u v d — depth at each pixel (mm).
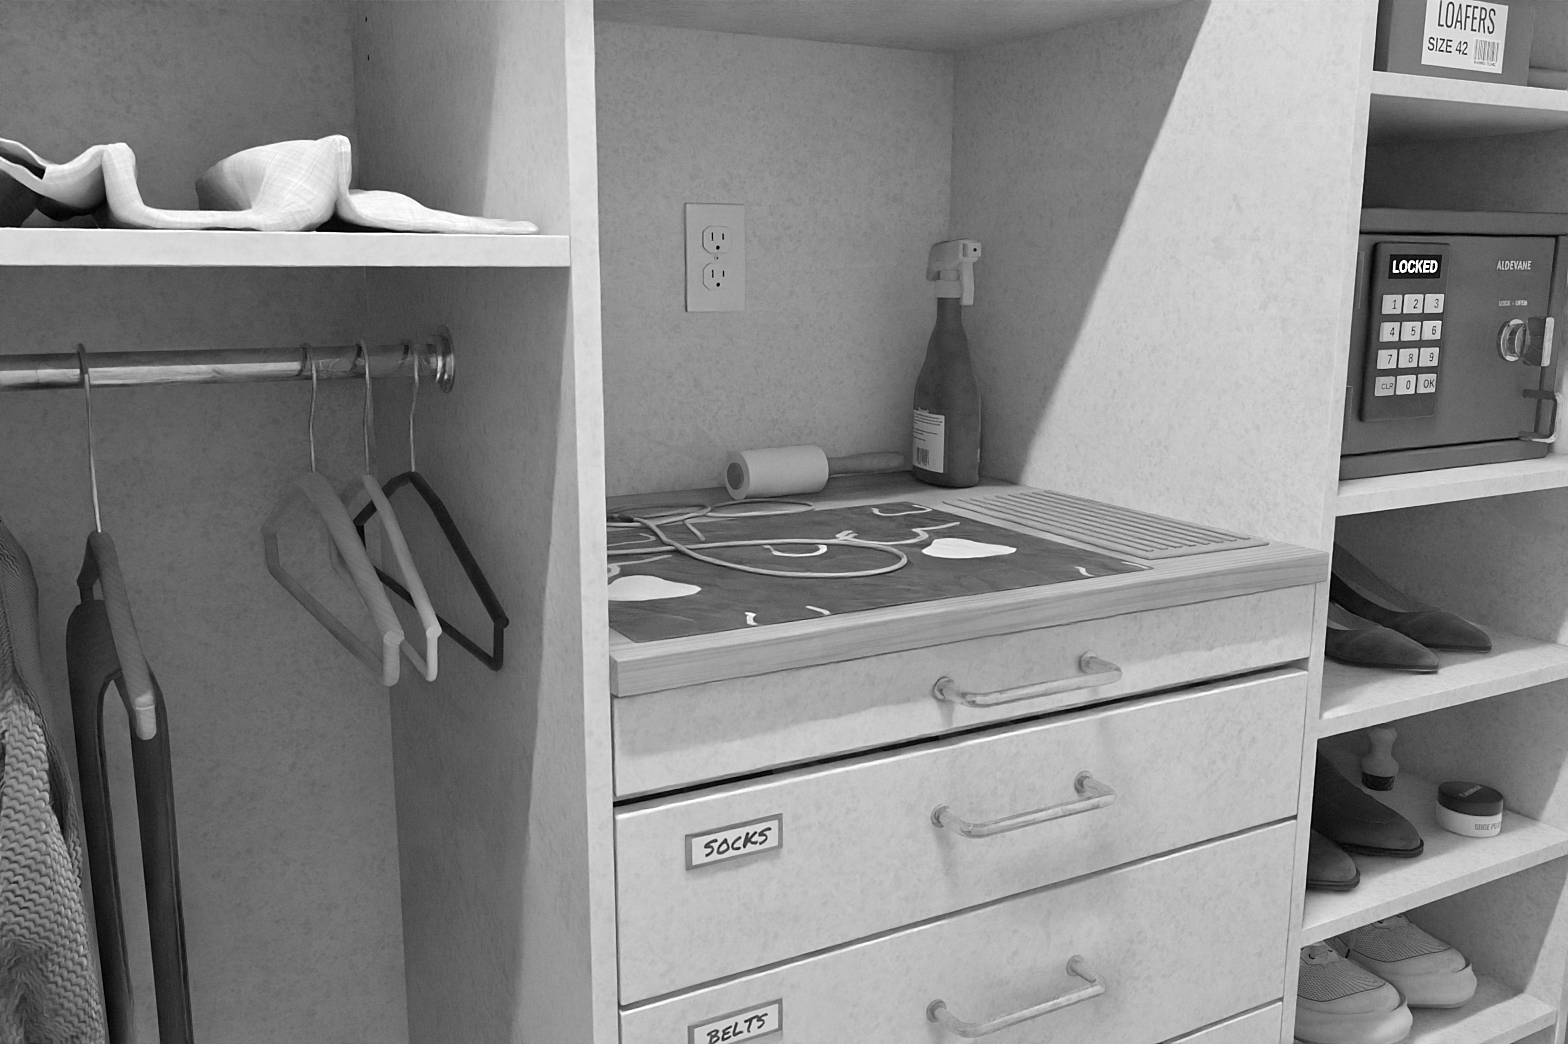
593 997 889
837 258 1522
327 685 1320
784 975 962
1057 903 1085
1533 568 1476
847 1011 996
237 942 1320
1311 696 1199
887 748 1255
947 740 1015
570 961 922
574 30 774
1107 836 1100
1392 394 1253
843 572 1074
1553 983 1502
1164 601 1071
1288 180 1163
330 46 1224
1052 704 1045
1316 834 1368
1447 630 1428
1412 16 1147
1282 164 1167
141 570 1220
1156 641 1090
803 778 941
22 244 661
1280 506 1203
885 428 1593
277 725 1303
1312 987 1435
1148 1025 1164
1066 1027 1114
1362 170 1116
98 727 884
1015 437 1518
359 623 1325
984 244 1535
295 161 774
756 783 931
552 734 910
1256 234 1198
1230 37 1204
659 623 923
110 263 680
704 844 907
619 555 1138
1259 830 1195
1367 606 1501
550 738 915
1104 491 1400
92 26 1131
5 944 752
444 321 1049
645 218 1401
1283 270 1176
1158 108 1286
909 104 1534
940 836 1012
